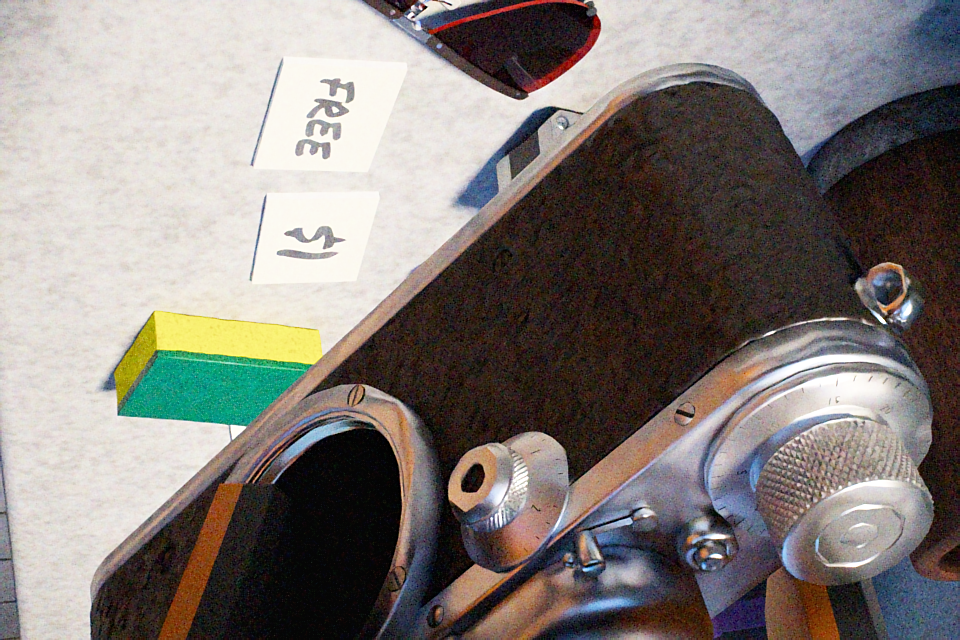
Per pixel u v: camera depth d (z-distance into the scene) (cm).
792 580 19.5
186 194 66.2
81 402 79.7
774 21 62.8
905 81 67.7
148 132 62.3
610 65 63.4
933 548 63.0
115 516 91.6
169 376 73.9
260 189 66.7
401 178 67.7
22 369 76.0
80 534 92.9
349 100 62.1
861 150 68.4
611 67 63.6
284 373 75.4
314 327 77.1
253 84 60.8
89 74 58.8
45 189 64.3
